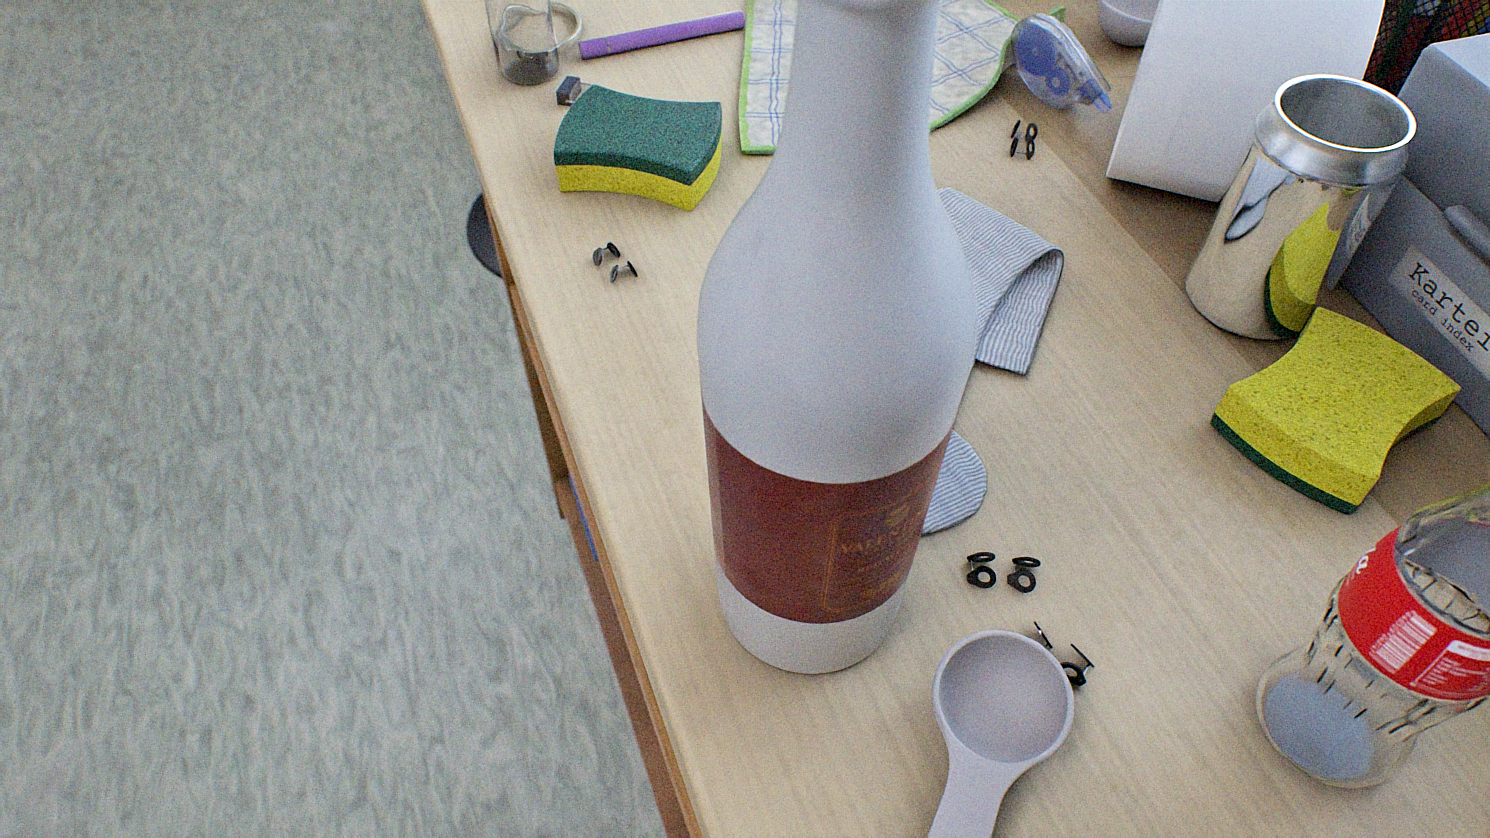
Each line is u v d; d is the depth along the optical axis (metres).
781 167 0.258
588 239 0.573
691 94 0.663
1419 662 0.313
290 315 1.804
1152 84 0.517
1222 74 0.504
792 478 0.303
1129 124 0.533
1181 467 0.474
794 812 0.374
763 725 0.395
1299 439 0.449
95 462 1.599
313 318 1.799
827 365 0.270
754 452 0.303
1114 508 0.459
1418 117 0.482
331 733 1.325
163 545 1.504
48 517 1.534
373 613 1.434
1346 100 0.480
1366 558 0.332
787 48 0.690
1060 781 0.382
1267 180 0.463
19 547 1.501
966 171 0.613
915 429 0.291
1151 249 0.569
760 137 0.627
